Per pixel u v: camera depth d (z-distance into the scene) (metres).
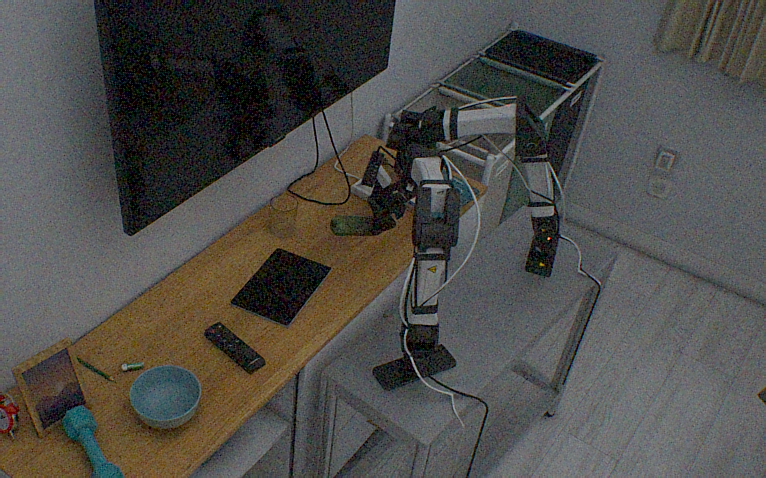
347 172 2.474
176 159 1.691
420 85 2.862
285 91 1.906
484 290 2.171
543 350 3.003
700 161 3.104
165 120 1.609
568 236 2.355
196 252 2.190
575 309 3.172
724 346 3.047
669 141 3.140
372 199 2.003
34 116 1.545
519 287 2.184
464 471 2.596
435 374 1.943
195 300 2.035
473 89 3.125
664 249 3.372
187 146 1.701
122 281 1.986
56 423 1.720
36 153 1.589
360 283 2.101
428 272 1.780
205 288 2.069
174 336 1.941
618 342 3.046
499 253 2.288
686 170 3.156
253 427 2.090
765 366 2.977
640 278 3.321
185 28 1.540
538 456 2.648
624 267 3.370
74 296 1.867
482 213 2.783
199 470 1.988
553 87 2.915
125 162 1.570
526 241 2.332
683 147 3.118
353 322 2.058
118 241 1.907
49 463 1.664
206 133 1.734
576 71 3.168
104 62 1.433
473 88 3.122
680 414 2.797
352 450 2.527
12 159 1.548
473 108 2.833
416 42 2.692
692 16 2.837
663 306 3.201
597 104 3.248
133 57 1.464
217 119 1.743
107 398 1.795
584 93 3.171
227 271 2.120
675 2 2.787
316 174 2.461
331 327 1.979
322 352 1.980
